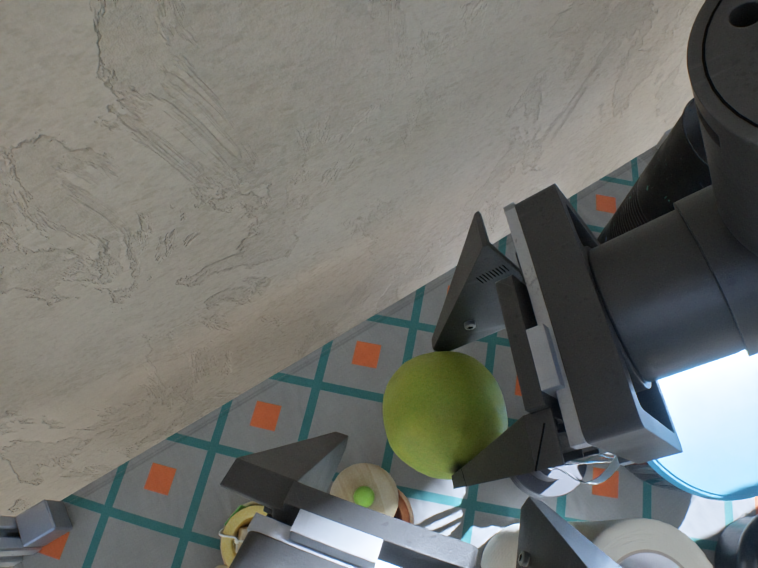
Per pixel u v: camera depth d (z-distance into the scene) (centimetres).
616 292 15.8
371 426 41.4
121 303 39.6
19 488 53.9
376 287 67.3
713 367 34.9
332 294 61.3
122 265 36.3
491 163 57.7
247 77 29.8
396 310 46.4
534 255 18.1
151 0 22.8
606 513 37.7
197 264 41.6
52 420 47.0
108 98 25.5
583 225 20.4
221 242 41.2
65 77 23.2
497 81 45.1
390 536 11.9
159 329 45.8
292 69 31.3
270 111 33.1
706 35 9.3
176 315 45.6
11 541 33.6
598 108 62.3
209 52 26.9
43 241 30.2
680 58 64.5
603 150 75.8
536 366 15.9
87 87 24.3
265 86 31.1
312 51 31.0
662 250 15.2
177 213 35.6
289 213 43.5
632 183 53.1
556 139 62.6
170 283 41.4
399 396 24.5
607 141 73.7
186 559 36.6
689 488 31.2
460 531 37.4
